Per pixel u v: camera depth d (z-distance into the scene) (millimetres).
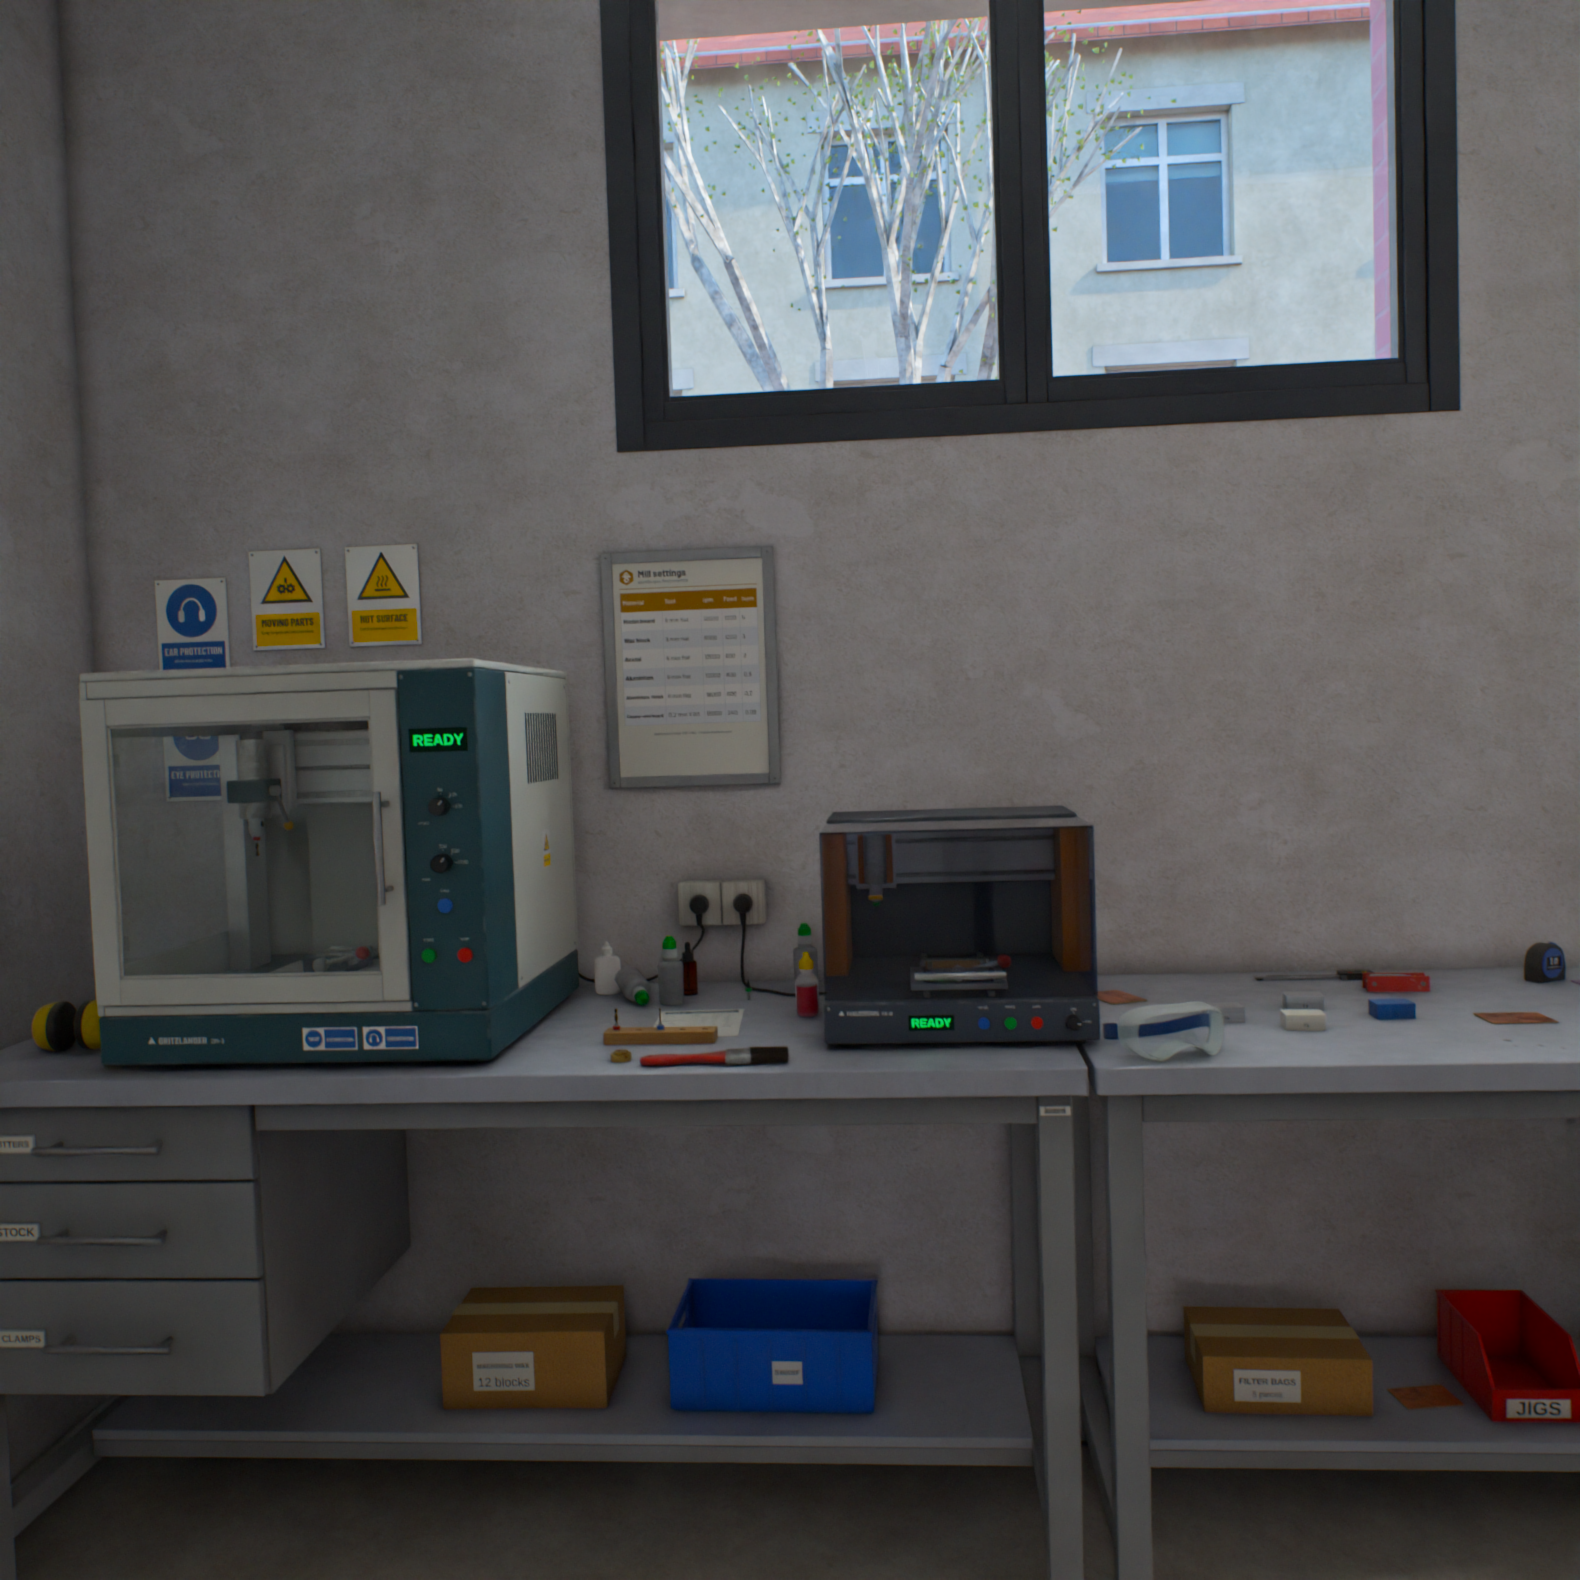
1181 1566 2228
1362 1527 2317
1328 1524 2329
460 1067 2064
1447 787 2567
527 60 2641
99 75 2710
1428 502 2546
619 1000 2534
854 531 2633
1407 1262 2614
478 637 2702
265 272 2702
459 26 2649
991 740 2631
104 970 2086
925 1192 2682
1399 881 2582
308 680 2043
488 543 2691
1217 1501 2408
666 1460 2319
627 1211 2732
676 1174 2720
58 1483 2309
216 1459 2662
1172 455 2579
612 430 2661
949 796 2642
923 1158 2679
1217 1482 2467
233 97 2691
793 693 2657
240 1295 2086
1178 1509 2388
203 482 2732
